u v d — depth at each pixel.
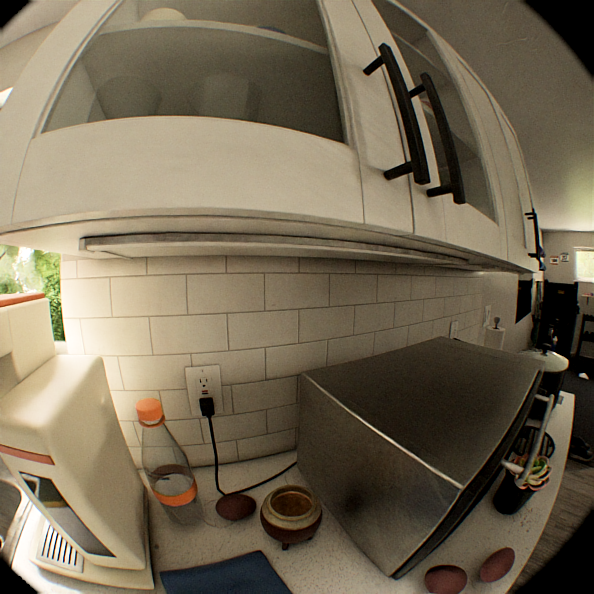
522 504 0.125
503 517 0.140
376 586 0.124
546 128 0.463
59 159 0.081
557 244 2.052
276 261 0.477
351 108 0.149
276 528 0.219
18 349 0.159
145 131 0.100
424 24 0.230
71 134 0.081
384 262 0.586
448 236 0.203
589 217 0.955
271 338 0.486
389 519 0.176
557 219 1.572
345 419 0.291
